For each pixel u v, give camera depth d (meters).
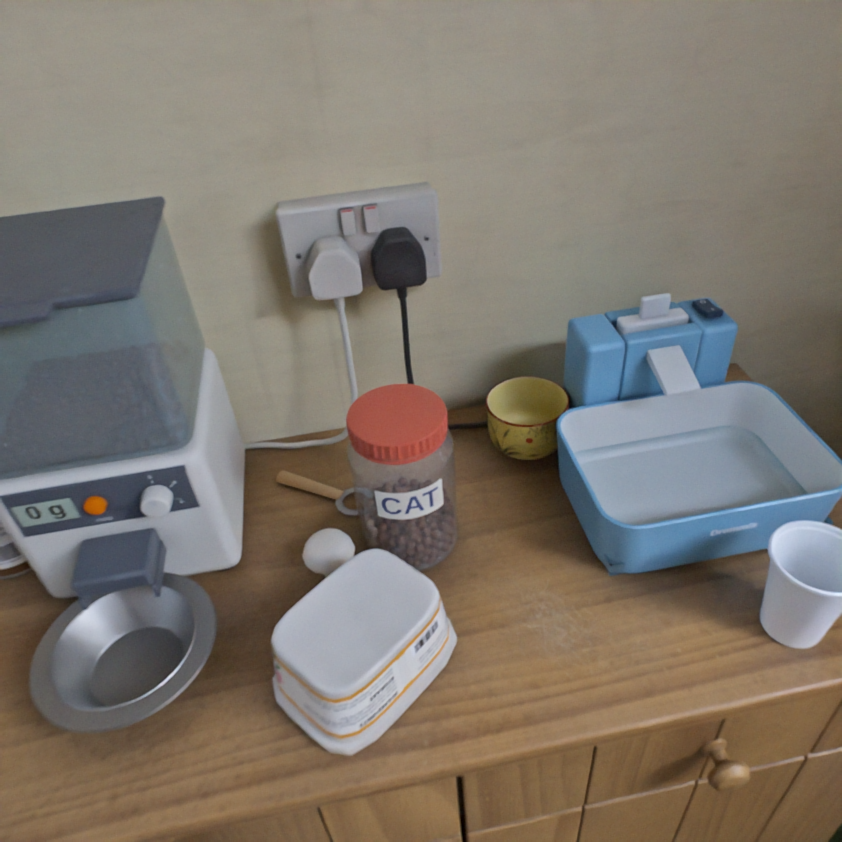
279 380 0.757
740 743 0.585
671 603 0.580
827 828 0.777
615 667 0.539
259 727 0.520
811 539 0.535
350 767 0.493
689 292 0.783
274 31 0.552
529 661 0.548
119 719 0.495
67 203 0.604
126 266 0.472
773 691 0.516
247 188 0.623
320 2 0.545
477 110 0.617
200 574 0.637
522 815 0.596
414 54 0.580
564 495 0.684
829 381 0.913
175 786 0.491
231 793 0.485
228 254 0.658
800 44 0.633
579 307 0.768
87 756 0.512
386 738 0.508
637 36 0.603
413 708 0.524
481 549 0.638
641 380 0.666
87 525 0.559
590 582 0.602
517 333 0.775
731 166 0.696
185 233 0.638
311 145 0.610
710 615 0.569
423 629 0.508
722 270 0.772
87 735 0.524
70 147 0.577
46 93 0.550
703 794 0.643
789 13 0.614
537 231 0.702
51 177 0.588
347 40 0.565
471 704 0.523
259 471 0.740
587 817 0.626
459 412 0.796
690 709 0.509
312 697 0.481
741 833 0.733
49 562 0.578
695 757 0.586
